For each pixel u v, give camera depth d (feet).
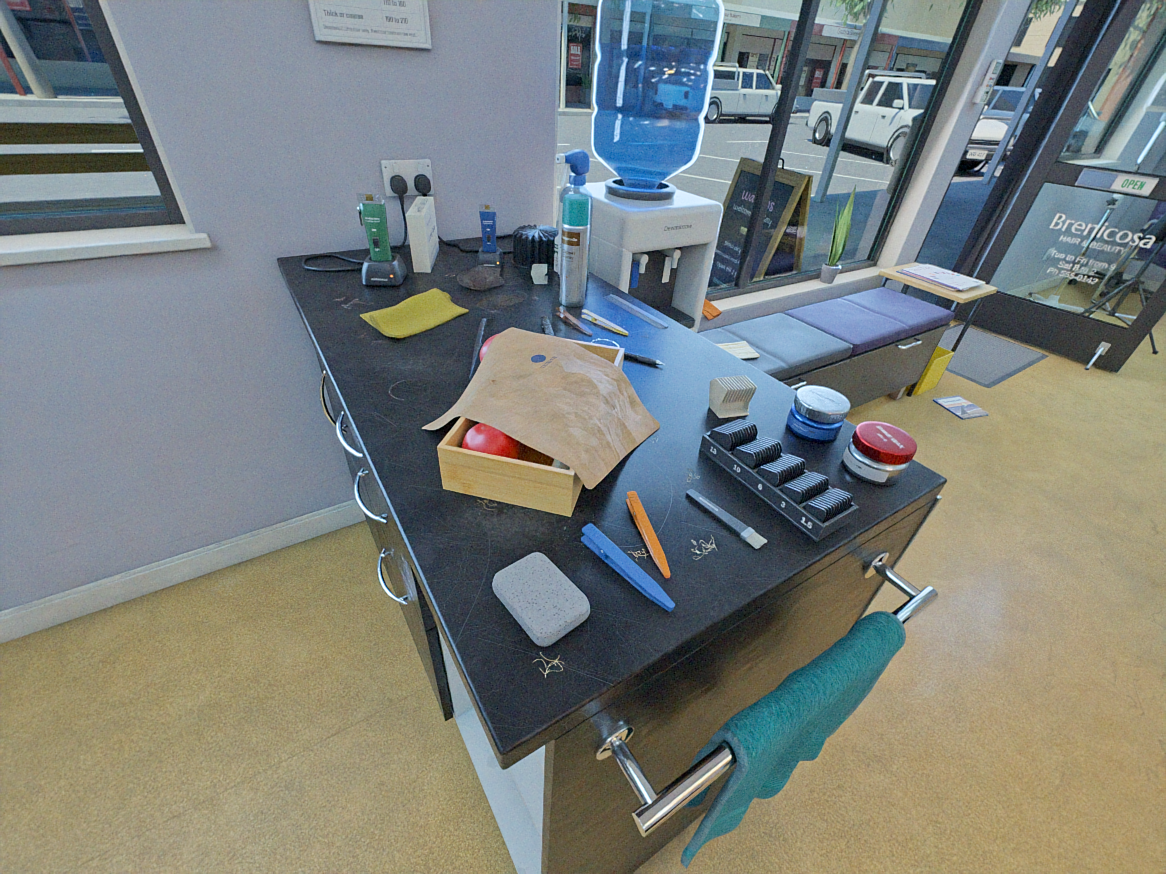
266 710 3.845
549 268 3.899
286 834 3.254
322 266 3.661
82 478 3.861
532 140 4.310
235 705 3.861
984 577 5.314
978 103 7.441
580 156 3.196
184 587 4.653
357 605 4.608
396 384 2.440
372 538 5.244
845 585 2.124
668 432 2.254
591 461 1.782
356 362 2.586
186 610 4.469
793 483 1.854
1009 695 4.292
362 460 3.266
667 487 1.958
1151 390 8.988
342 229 3.903
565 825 1.782
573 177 3.264
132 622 4.350
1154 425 8.021
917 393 8.309
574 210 2.977
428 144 3.908
